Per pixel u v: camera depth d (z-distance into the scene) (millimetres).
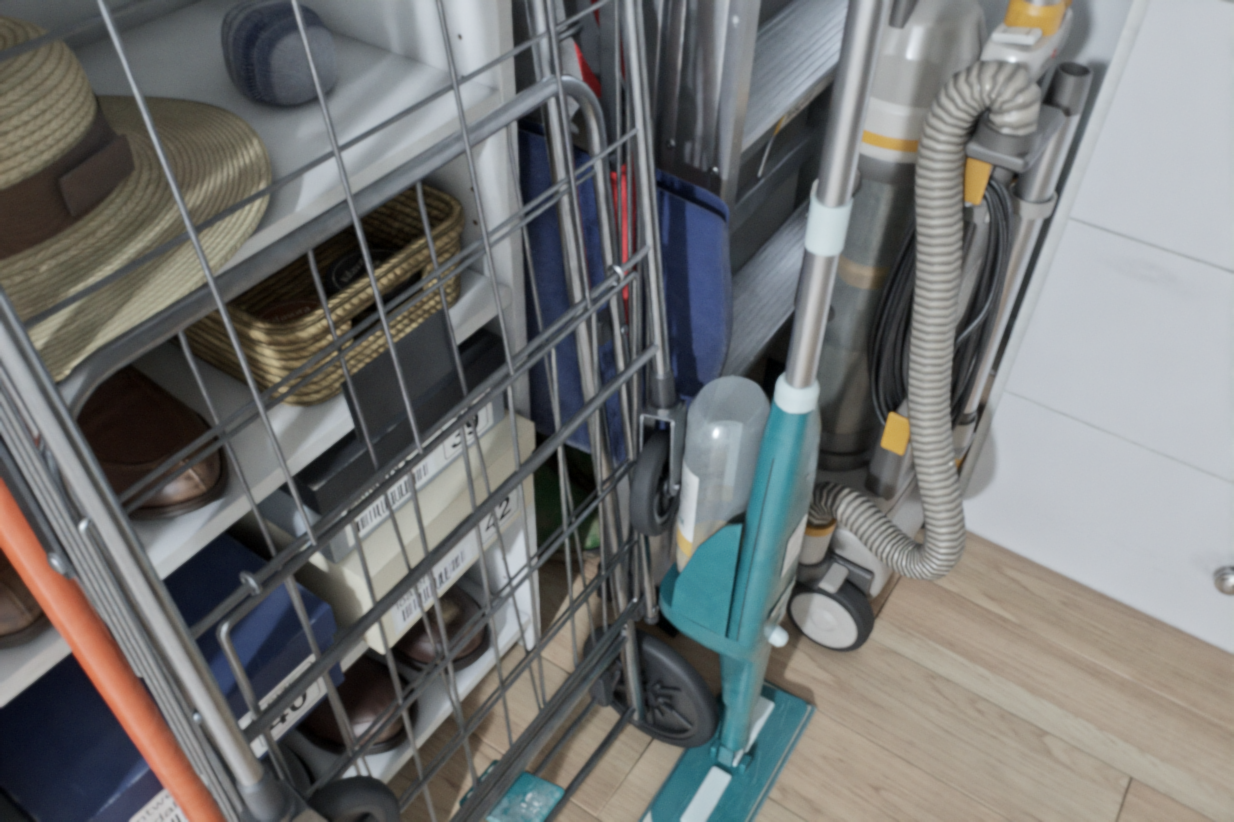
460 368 682
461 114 546
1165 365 1056
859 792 1151
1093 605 1341
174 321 485
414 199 859
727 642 940
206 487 694
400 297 554
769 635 954
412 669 1162
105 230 596
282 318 815
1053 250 1074
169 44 818
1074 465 1187
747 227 1551
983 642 1296
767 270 1234
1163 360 1054
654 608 1023
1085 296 1064
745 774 1142
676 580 926
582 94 689
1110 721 1220
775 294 1214
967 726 1212
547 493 1379
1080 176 1015
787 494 806
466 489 918
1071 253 1046
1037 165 941
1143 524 1179
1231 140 905
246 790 566
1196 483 1111
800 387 760
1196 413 1066
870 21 575
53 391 405
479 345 906
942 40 871
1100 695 1245
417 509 633
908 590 1352
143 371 809
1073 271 1056
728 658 997
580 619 1310
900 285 970
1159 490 1142
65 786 716
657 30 822
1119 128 952
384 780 1078
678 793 1125
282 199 660
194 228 435
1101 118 974
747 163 1485
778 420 779
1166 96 915
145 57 801
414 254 786
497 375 643
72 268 575
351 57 807
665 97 852
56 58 576
